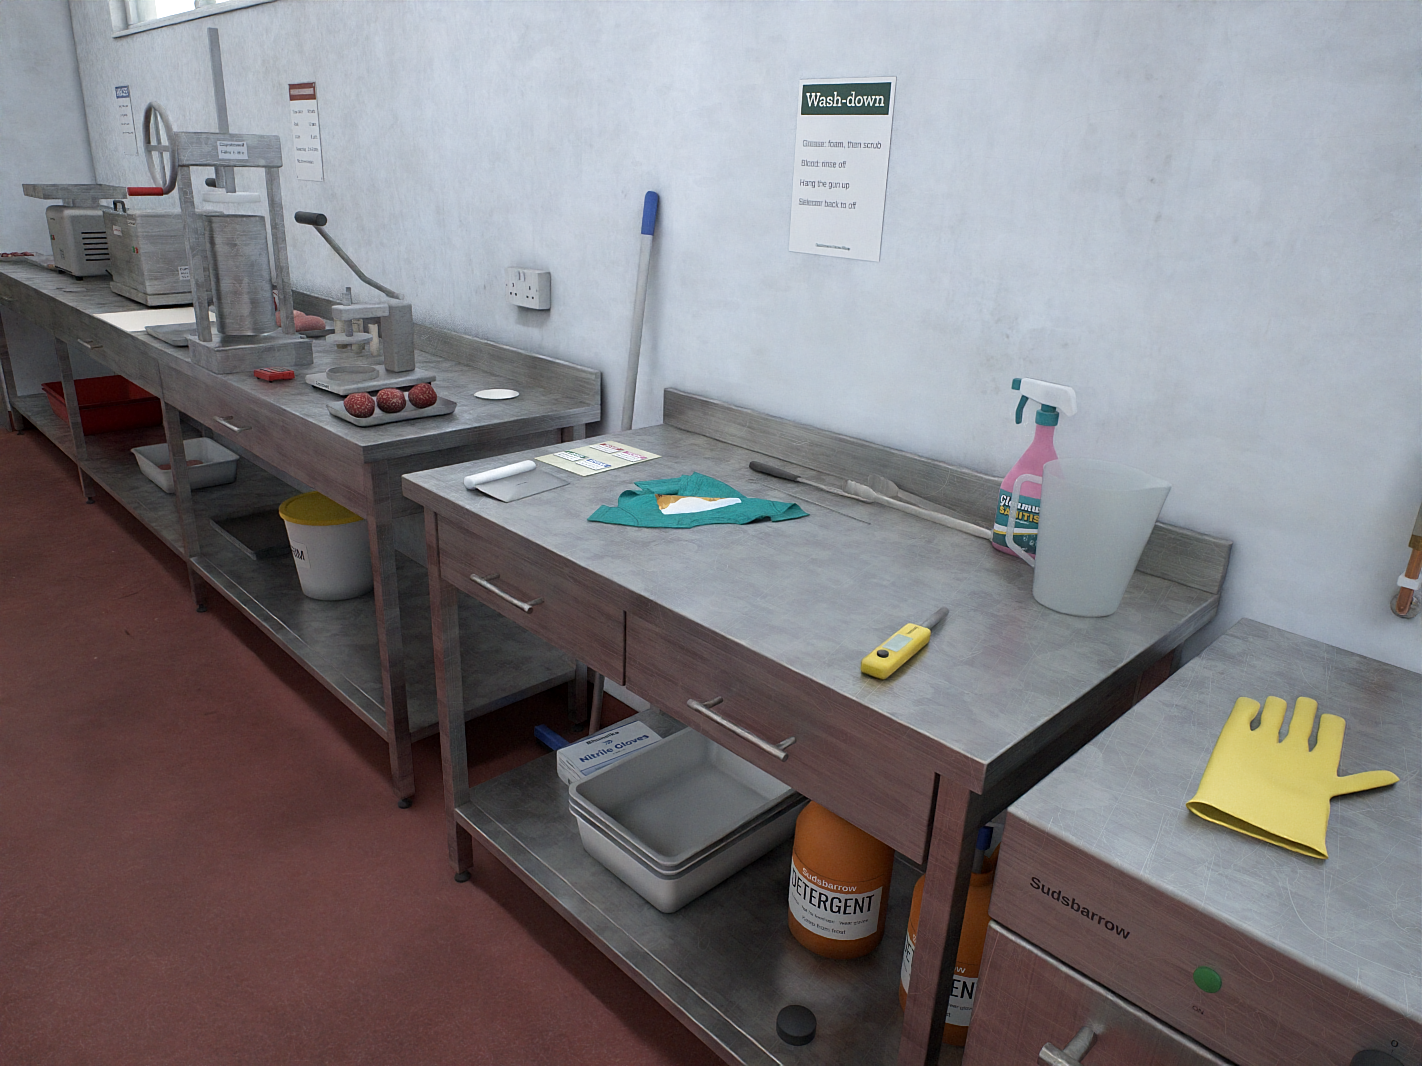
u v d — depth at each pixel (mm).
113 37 4317
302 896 2002
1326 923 772
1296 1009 747
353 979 1806
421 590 2960
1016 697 1096
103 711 2617
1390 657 1265
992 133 1498
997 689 1111
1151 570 1452
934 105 1556
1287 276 1253
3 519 3901
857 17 1620
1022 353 1545
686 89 1930
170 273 3405
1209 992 793
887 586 1375
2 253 4703
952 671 1148
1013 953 936
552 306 2408
